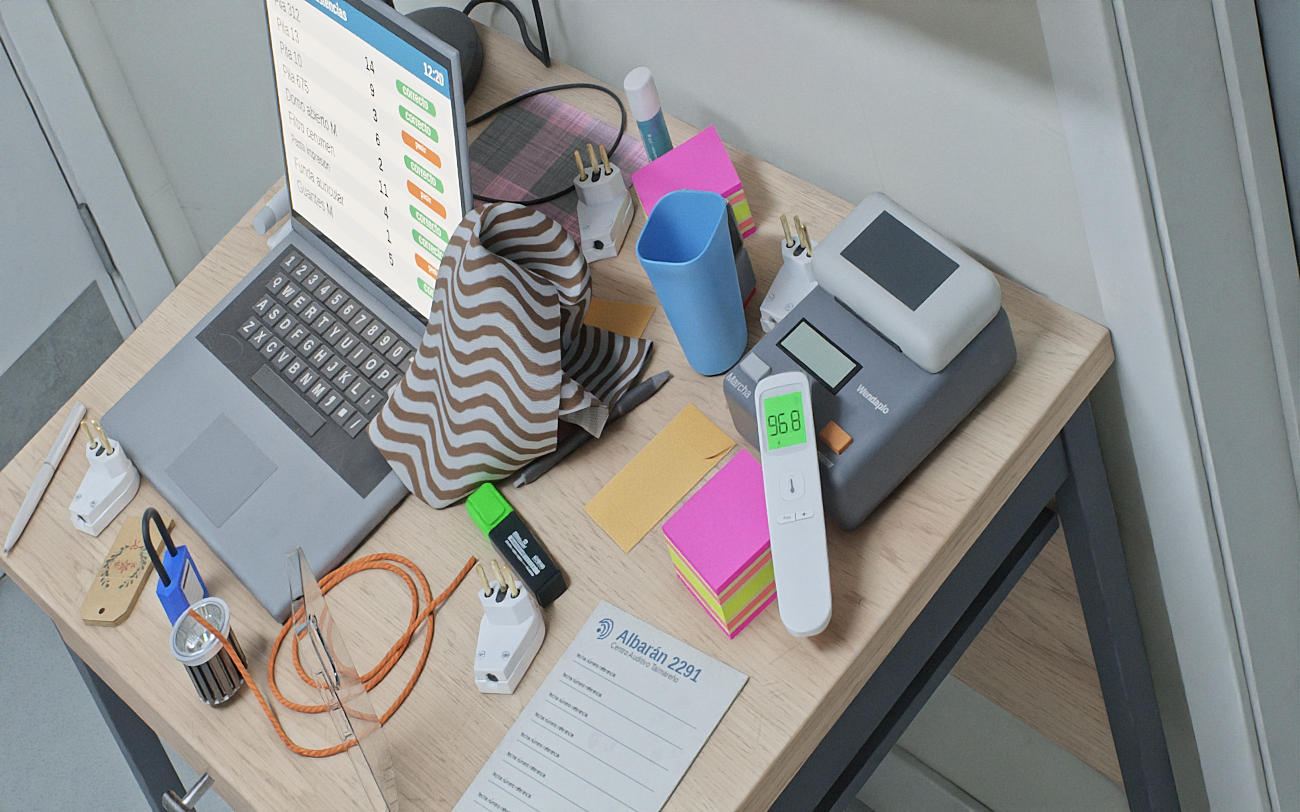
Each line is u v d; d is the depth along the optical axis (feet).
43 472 6.979
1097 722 6.578
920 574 5.587
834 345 5.878
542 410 6.073
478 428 6.158
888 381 5.738
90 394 7.191
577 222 6.829
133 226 11.090
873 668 5.555
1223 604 6.115
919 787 8.133
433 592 6.133
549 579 5.943
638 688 5.669
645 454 6.152
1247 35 5.497
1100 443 6.233
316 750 5.921
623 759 5.553
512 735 5.724
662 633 5.747
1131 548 6.383
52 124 10.703
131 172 11.066
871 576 5.627
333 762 5.898
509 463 6.190
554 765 5.619
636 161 6.901
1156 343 5.728
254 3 9.207
